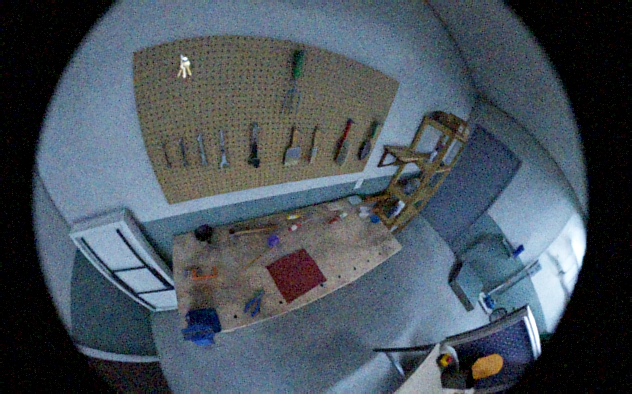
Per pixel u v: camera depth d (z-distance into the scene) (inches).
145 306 30.99
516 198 45.17
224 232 36.14
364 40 20.28
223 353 34.80
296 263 34.58
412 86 32.82
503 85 21.84
